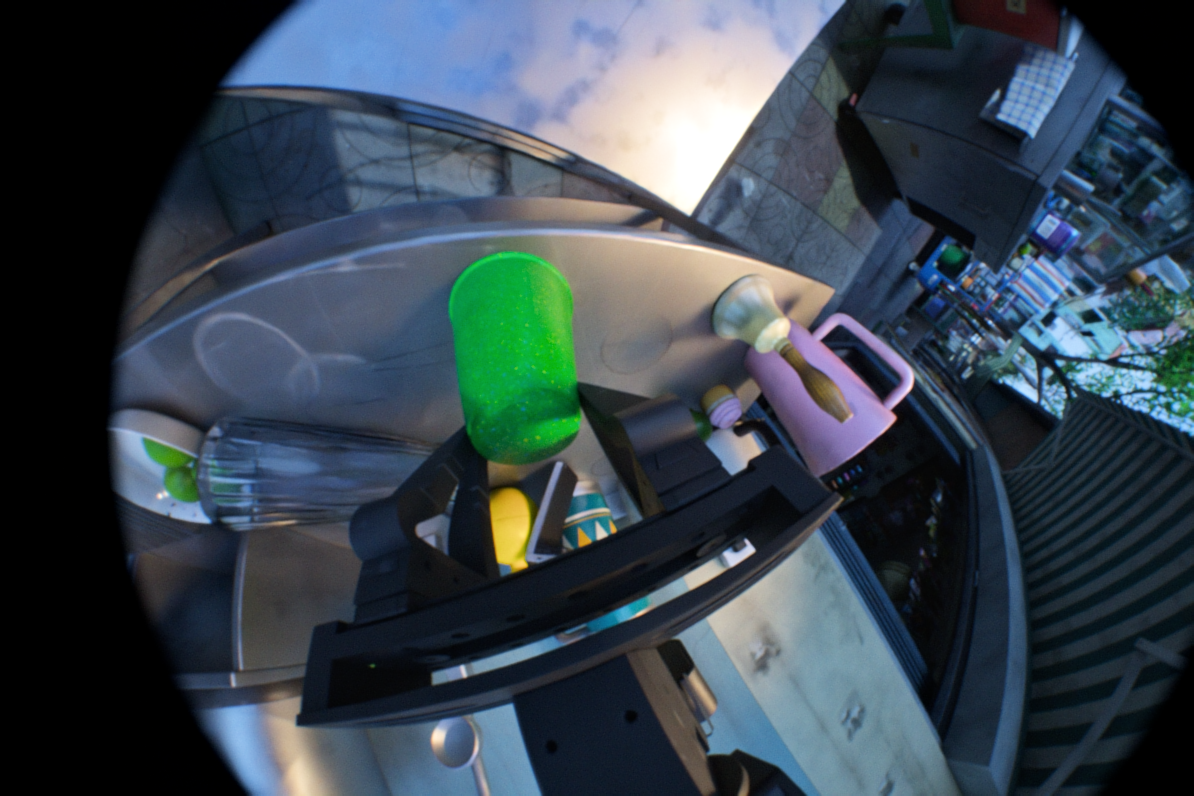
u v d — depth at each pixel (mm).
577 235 120
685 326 233
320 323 60
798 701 352
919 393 2589
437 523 258
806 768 239
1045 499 934
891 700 351
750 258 197
